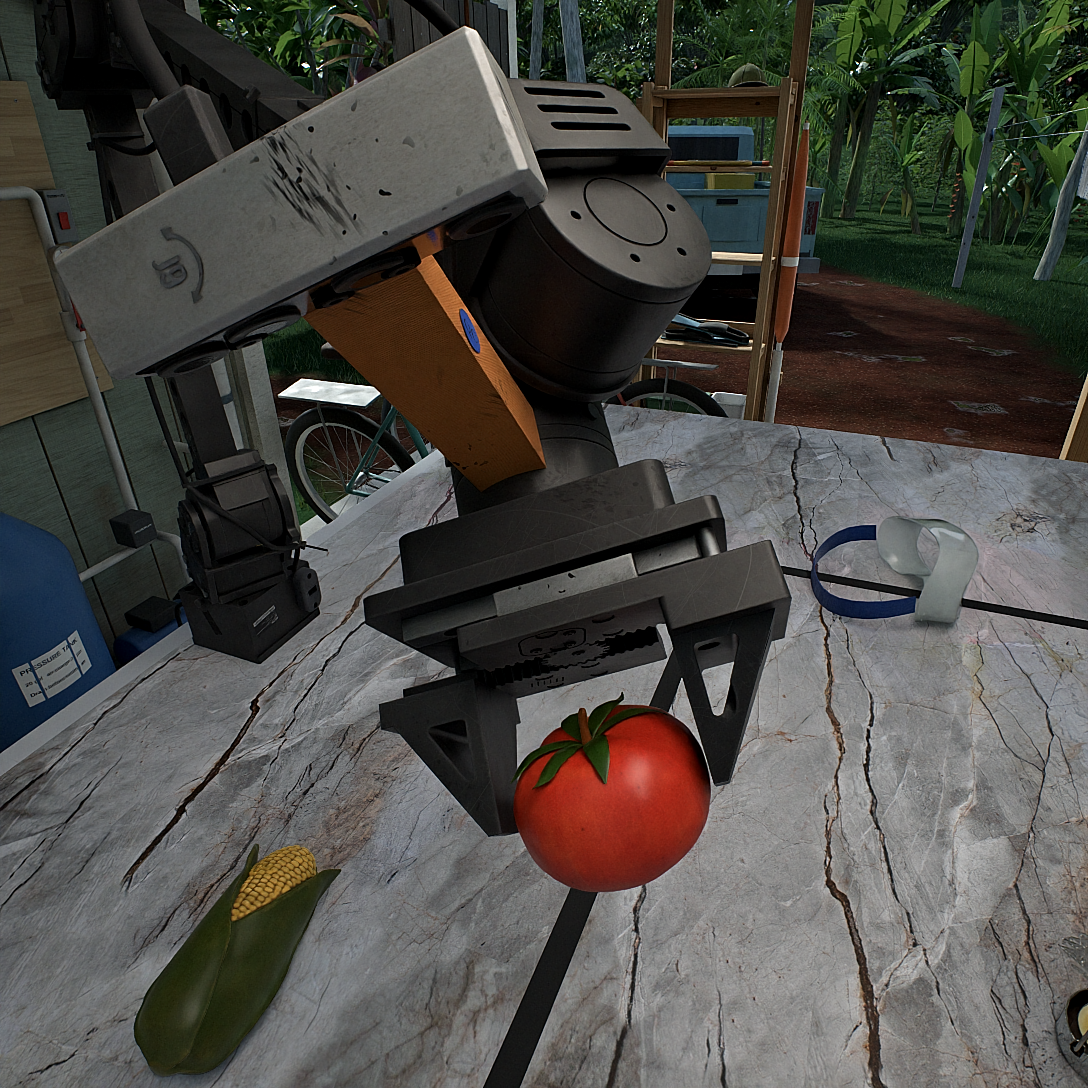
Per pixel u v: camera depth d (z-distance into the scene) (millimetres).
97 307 130
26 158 1571
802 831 515
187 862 497
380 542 909
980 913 454
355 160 116
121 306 129
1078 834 504
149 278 126
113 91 522
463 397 181
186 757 586
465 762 220
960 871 482
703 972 426
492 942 445
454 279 208
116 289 128
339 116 114
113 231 125
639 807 181
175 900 471
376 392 2316
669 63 3119
